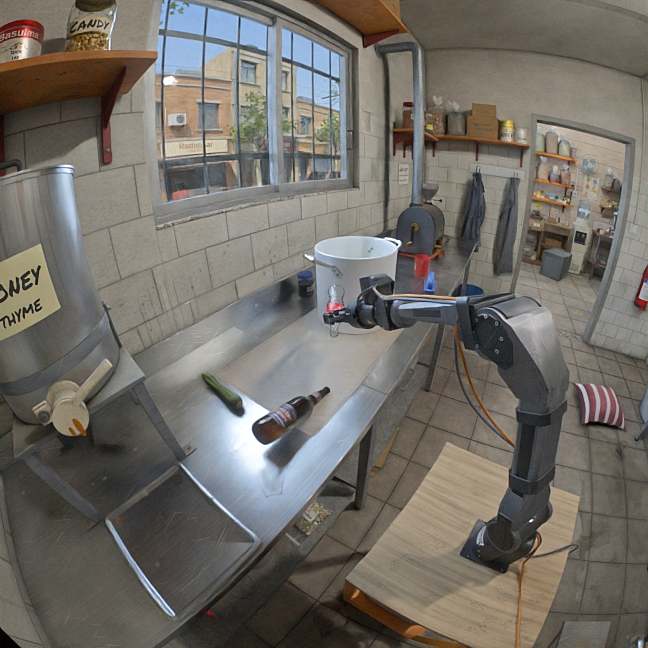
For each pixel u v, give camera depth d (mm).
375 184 1715
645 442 965
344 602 665
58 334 259
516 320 237
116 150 490
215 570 279
